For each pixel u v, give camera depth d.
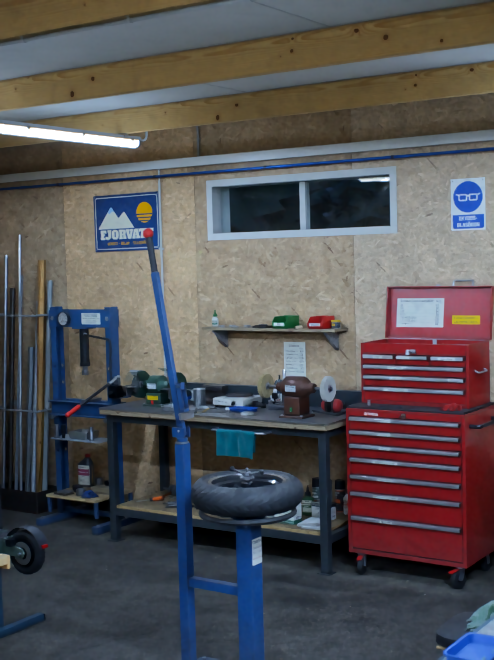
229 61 4.651
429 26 4.136
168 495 7.327
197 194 7.284
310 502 6.645
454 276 6.306
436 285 6.337
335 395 6.733
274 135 6.917
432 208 6.353
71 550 6.890
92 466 7.767
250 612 4.525
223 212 7.329
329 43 4.378
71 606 5.765
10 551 5.223
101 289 7.814
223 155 7.097
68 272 7.980
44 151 8.028
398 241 6.488
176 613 5.605
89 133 6.295
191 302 7.375
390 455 6.027
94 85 5.078
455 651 2.968
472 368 5.925
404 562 6.420
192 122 6.255
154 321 7.564
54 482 8.208
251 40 4.582
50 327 7.653
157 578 6.232
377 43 4.261
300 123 6.805
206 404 7.067
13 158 8.210
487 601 5.662
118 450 7.429
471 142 6.192
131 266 7.644
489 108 6.119
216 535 7.166
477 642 3.048
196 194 7.288
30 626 5.465
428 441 5.893
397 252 6.497
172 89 5.850
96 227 7.789
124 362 7.742
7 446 8.463
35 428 8.071
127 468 7.796
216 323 7.172
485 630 3.165
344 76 5.578
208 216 7.241
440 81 5.398
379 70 5.426
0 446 8.417
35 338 8.079
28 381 8.160
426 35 4.145
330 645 5.084
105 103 6.299
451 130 6.254
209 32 4.408
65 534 7.301
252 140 7.012
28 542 5.183
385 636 5.184
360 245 6.631
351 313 6.699
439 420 5.849
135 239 7.598
